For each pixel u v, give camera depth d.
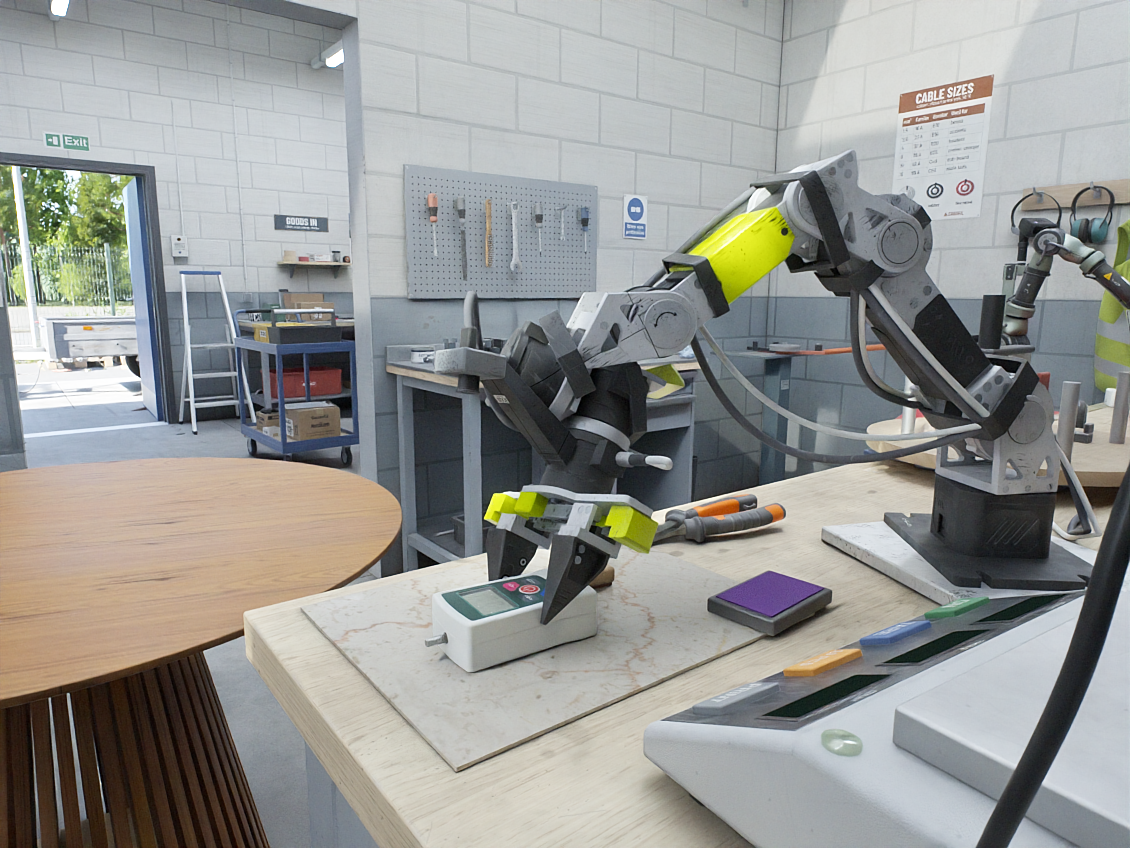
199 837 1.241
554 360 0.559
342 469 4.796
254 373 6.742
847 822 0.278
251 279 6.610
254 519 1.308
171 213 6.156
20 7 5.383
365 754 0.409
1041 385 0.634
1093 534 0.707
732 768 0.329
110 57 5.752
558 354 0.540
